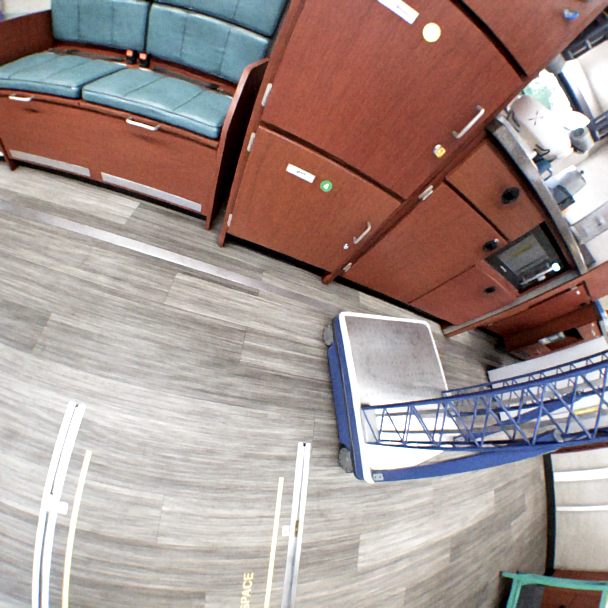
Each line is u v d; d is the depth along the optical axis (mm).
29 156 615
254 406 746
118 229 794
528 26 196
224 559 495
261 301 939
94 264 701
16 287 542
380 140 511
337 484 734
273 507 621
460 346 1483
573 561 761
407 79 375
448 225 708
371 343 855
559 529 1042
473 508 925
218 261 933
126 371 621
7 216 591
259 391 776
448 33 273
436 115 428
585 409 853
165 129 591
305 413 809
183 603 386
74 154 646
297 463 716
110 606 303
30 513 334
